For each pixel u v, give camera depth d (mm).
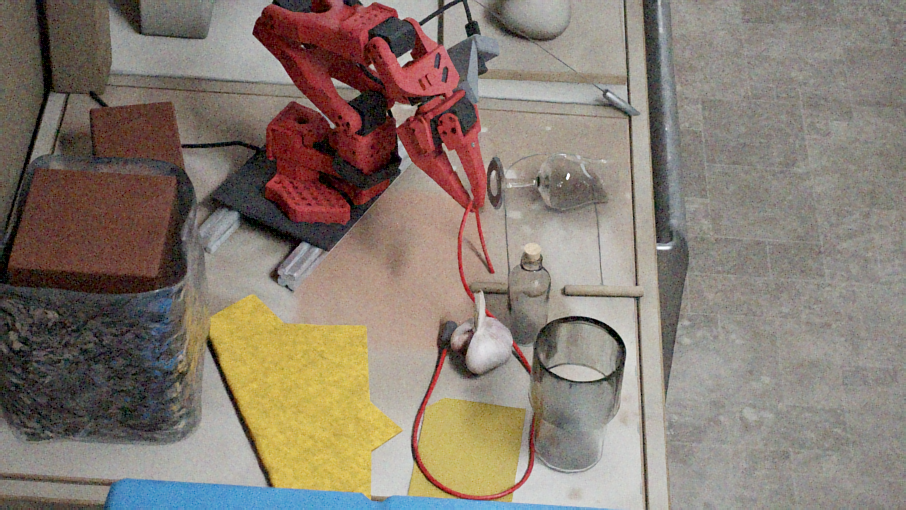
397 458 1815
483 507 1604
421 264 2000
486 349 1869
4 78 1987
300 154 1990
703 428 2982
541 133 2158
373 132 1936
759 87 3583
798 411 3016
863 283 3227
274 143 1999
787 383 3057
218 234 1992
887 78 3621
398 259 2004
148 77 2198
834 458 2950
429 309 1955
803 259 3261
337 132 1979
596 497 1793
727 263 3245
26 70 2087
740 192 3373
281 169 2015
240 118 2152
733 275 3226
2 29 1966
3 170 2006
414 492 1784
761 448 2959
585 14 2297
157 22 2232
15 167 2060
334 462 1801
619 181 2108
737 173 3409
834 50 3674
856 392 3051
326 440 1819
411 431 1839
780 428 2989
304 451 1808
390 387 1878
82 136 2117
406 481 1796
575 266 2010
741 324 3145
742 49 3662
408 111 2174
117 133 2028
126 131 2031
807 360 3095
